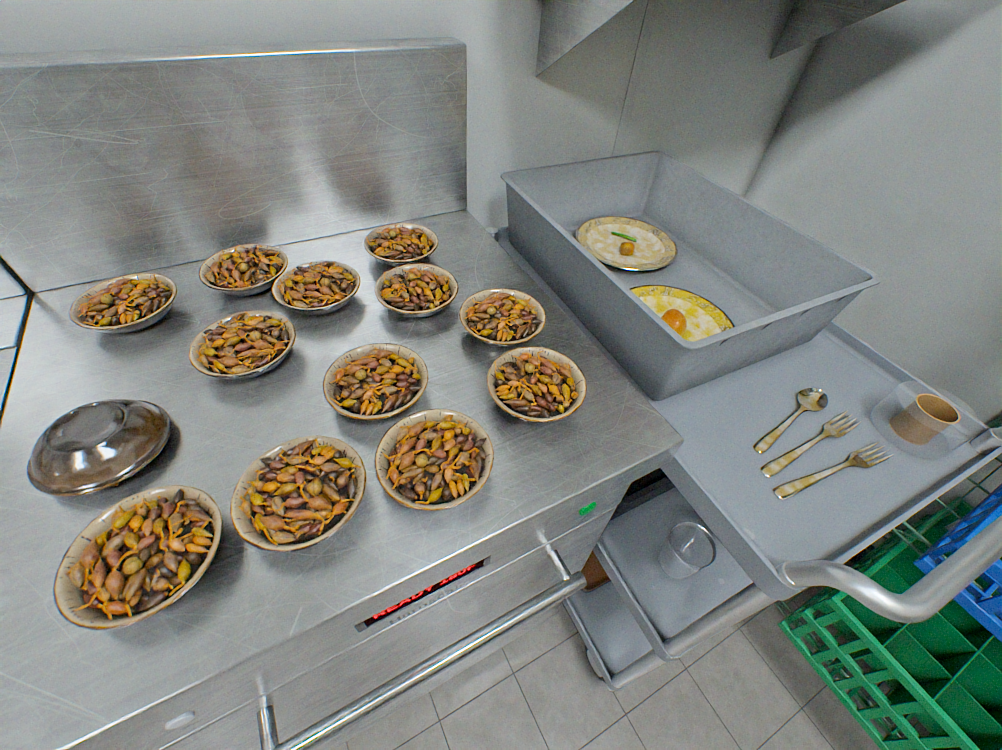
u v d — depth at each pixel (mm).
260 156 597
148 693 305
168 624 334
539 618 1008
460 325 588
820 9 865
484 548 407
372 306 604
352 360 498
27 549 364
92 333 537
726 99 995
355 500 383
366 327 574
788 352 699
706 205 833
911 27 866
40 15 460
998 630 628
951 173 882
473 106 737
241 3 525
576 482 438
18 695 300
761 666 1131
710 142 1064
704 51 881
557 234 681
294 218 673
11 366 500
